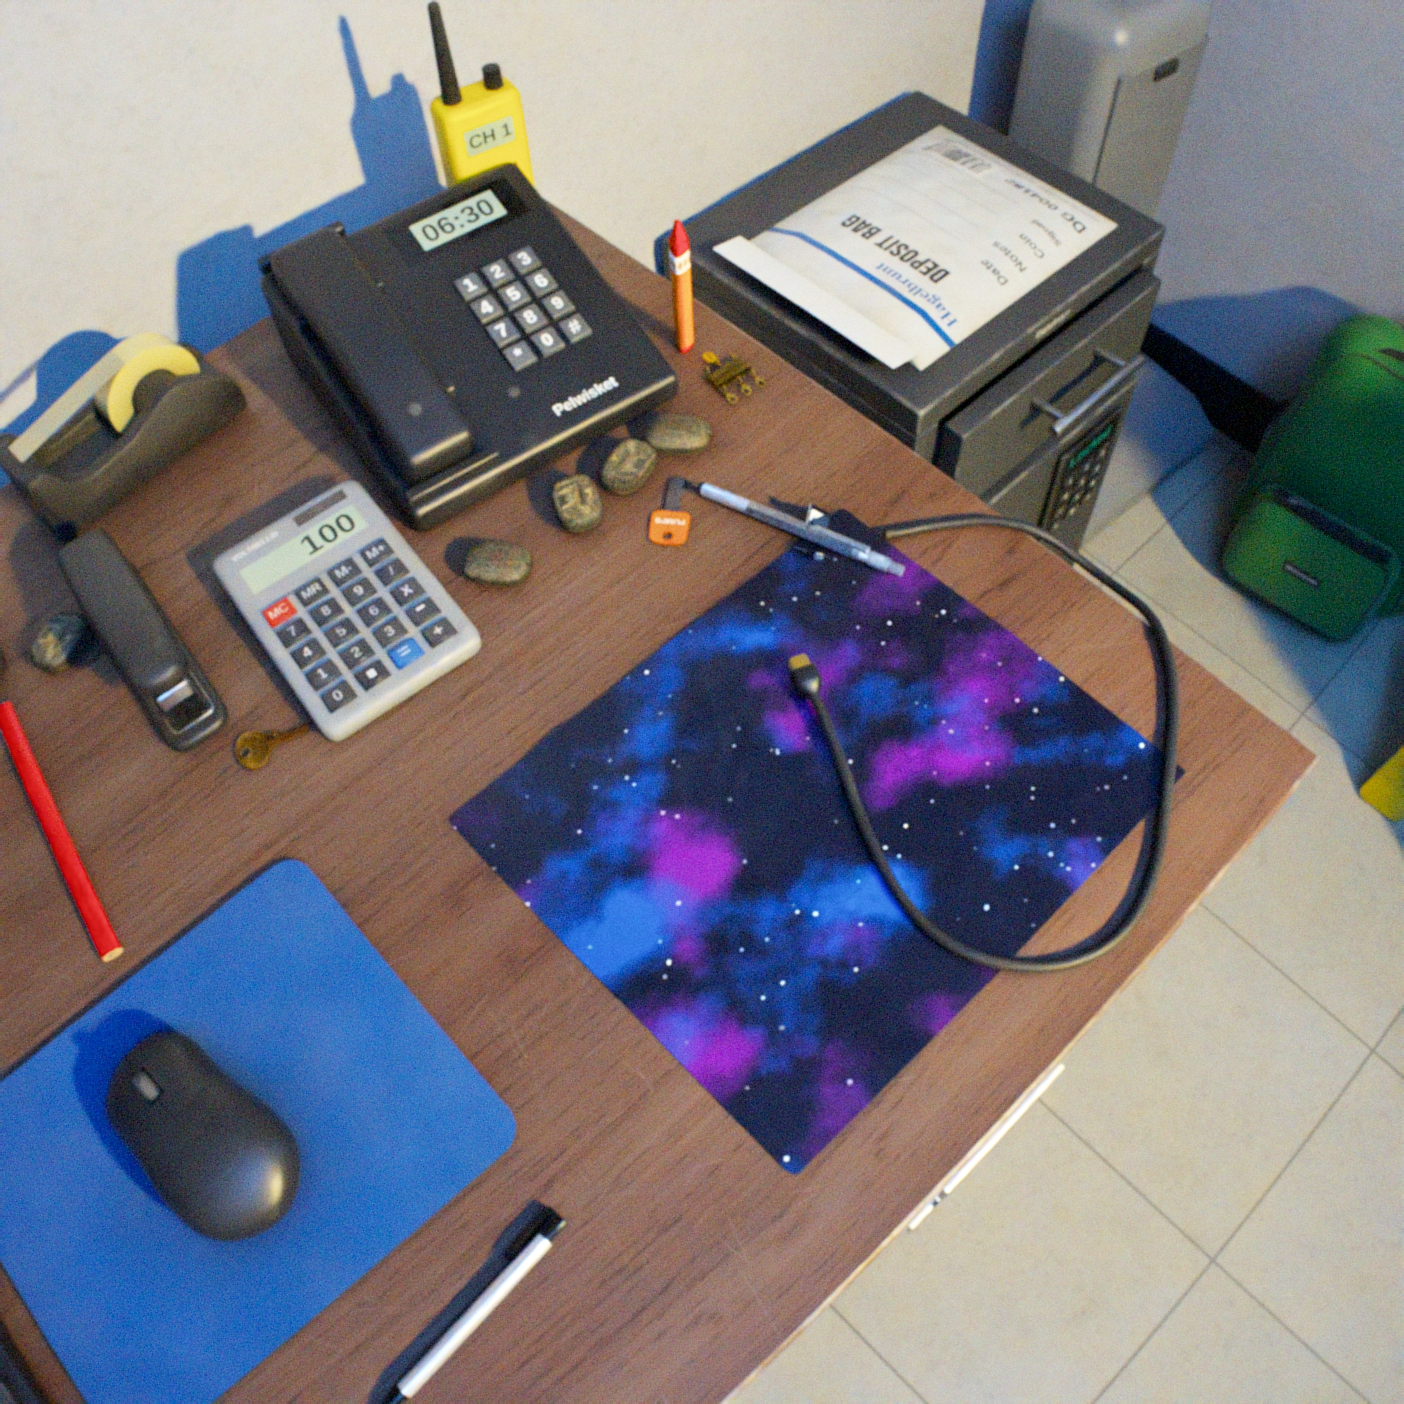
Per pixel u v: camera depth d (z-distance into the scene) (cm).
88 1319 49.4
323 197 87.7
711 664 66.2
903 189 115.7
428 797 62.8
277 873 60.5
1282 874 136.7
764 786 62.3
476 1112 54.1
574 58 95.4
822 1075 54.7
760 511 70.4
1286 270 146.9
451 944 58.7
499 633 67.9
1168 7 117.1
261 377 79.4
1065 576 68.5
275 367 79.8
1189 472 168.1
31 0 63.0
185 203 79.8
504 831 61.6
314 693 64.7
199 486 74.6
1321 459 138.5
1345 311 143.8
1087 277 110.8
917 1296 115.5
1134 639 66.2
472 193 77.3
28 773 63.6
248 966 57.9
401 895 60.1
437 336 73.8
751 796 62.0
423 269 75.2
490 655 67.2
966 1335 113.3
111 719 66.0
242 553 69.2
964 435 105.3
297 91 80.2
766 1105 54.1
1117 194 135.1
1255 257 149.4
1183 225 155.0
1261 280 150.9
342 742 64.7
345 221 90.5
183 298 84.7
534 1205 52.2
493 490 72.5
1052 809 61.0
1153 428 163.3
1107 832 60.3
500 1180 52.8
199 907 60.0
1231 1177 119.6
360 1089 54.7
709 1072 55.0
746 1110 54.0
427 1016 56.4
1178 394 166.1
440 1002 57.2
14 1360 47.5
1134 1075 125.8
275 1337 49.1
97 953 58.9
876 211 113.9
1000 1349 112.4
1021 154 121.0
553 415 73.1
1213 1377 109.5
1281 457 143.3
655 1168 52.9
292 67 78.7
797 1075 54.7
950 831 60.6
